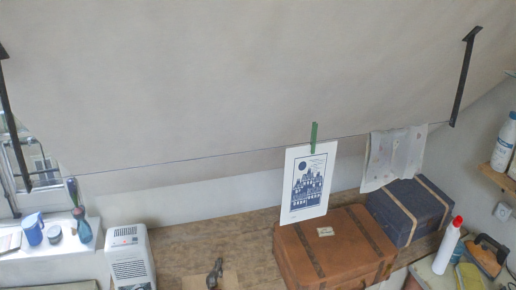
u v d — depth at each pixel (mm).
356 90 977
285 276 1244
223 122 965
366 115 1210
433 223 1461
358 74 881
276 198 1693
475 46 863
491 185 1347
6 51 451
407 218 1387
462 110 1504
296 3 567
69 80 586
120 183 1252
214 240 1464
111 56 566
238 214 1632
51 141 786
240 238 1485
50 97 614
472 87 1210
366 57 802
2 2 366
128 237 1080
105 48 541
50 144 799
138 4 474
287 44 680
